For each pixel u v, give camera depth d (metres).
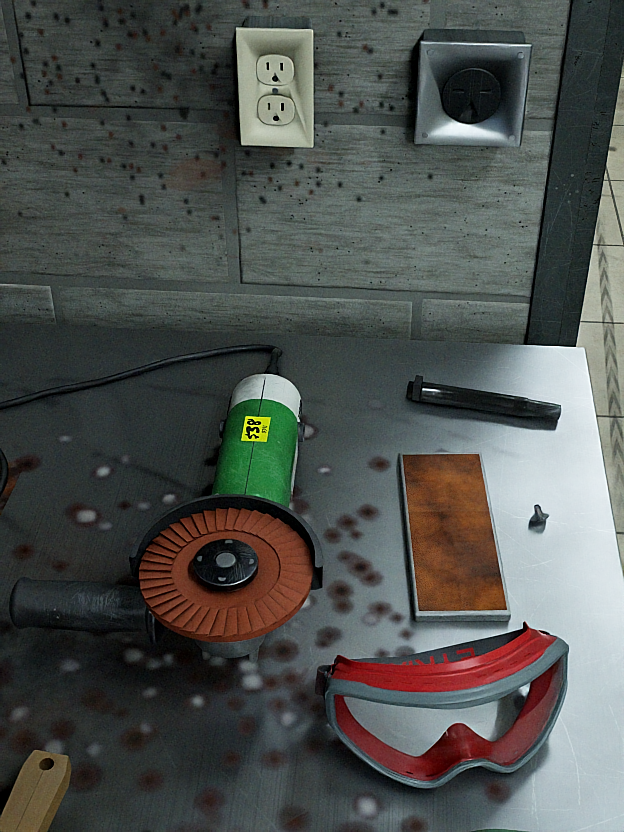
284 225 1.254
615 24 1.265
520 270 1.266
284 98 1.116
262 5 1.111
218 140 1.201
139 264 1.300
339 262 1.277
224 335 1.155
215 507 0.854
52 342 1.147
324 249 1.268
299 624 0.873
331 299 1.309
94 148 1.217
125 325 1.352
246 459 0.923
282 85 1.110
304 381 1.098
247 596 0.788
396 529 0.949
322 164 1.207
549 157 1.185
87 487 0.988
